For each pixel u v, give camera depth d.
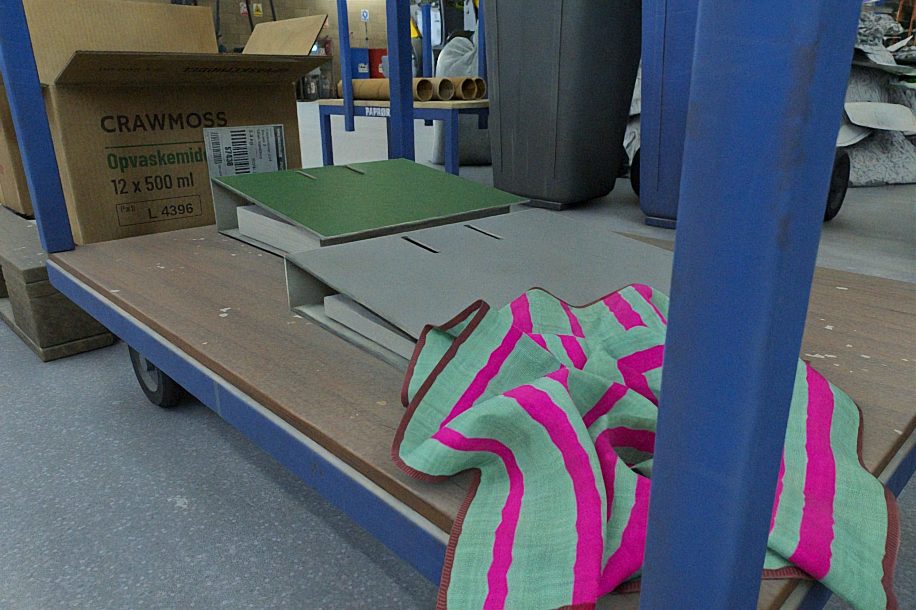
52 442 0.752
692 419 0.193
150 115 1.042
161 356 0.555
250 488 0.662
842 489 0.314
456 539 0.290
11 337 1.067
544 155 2.010
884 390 0.422
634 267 0.585
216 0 12.344
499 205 0.838
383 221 0.741
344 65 2.553
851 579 0.257
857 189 2.351
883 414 0.392
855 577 0.259
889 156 2.469
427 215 0.775
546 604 0.250
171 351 0.534
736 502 0.190
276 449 0.423
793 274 0.173
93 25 1.223
